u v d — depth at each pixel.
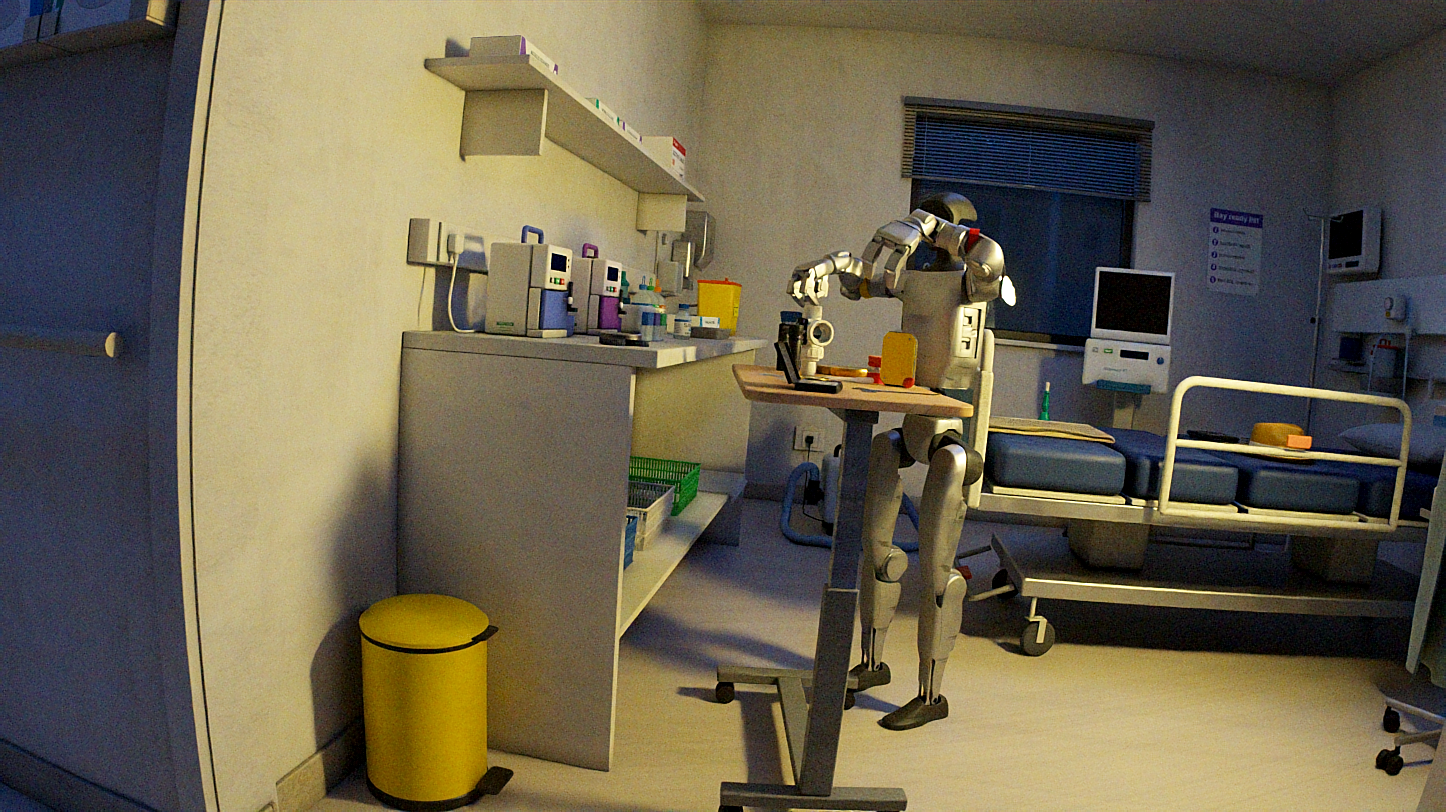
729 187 4.544
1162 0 3.310
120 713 1.172
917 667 2.396
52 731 1.218
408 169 1.662
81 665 1.182
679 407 3.639
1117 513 2.295
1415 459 2.280
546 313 1.792
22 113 1.121
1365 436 2.609
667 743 1.866
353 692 1.606
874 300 4.451
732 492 3.197
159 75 1.053
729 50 4.478
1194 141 4.043
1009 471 2.346
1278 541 4.106
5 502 1.189
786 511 3.909
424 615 1.507
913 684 2.271
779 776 1.745
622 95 3.065
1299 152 3.924
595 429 1.654
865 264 1.752
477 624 1.542
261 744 1.259
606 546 1.670
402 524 1.753
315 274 1.395
